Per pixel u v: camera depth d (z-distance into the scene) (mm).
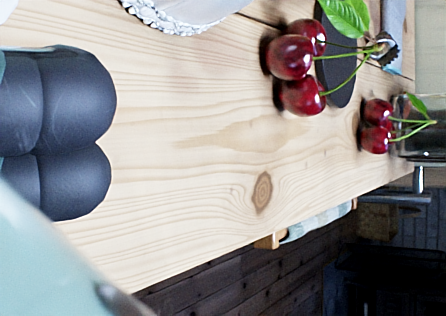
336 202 478
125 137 226
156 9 226
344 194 499
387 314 3261
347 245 3454
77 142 62
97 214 212
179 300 1796
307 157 413
